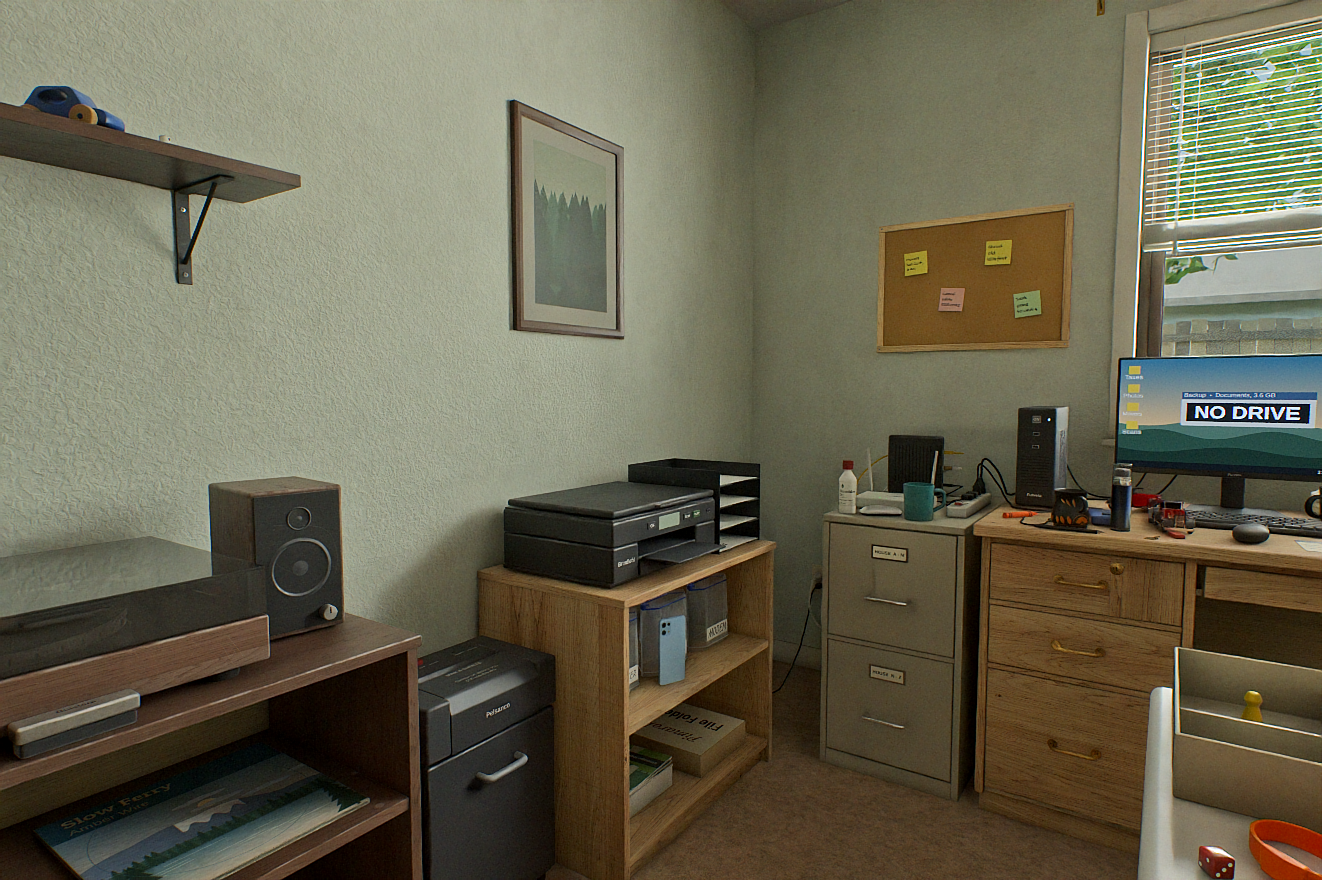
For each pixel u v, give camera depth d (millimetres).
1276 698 764
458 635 1749
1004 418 2407
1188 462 1983
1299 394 1846
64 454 1112
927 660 1944
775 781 2024
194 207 1245
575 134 1994
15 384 1062
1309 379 1834
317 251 1426
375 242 1528
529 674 1540
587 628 1582
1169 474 2163
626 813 1559
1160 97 2222
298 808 1088
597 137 2064
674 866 1664
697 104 2517
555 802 1667
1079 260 2262
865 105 2607
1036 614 1762
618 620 1533
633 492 1865
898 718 1997
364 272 1510
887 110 2564
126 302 1170
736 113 2738
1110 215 2210
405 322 1595
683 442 2527
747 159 2821
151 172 1118
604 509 1603
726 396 2759
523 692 1518
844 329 2696
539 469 1953
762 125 2835
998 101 2365
